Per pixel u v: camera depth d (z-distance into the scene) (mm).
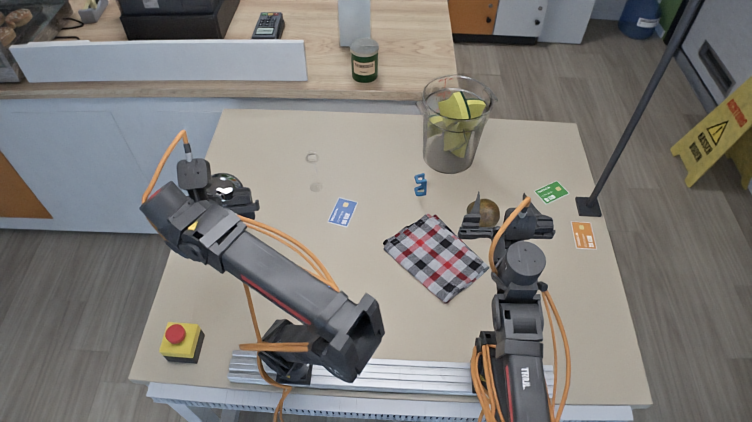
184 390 975
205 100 1582
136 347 1929
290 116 1487
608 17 3521
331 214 1256
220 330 1056
